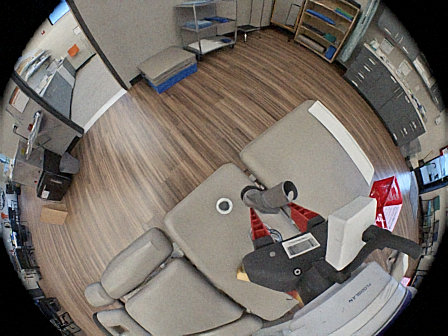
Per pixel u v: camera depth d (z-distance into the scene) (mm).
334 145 502
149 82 1355
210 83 1397
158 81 1218
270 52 1617
